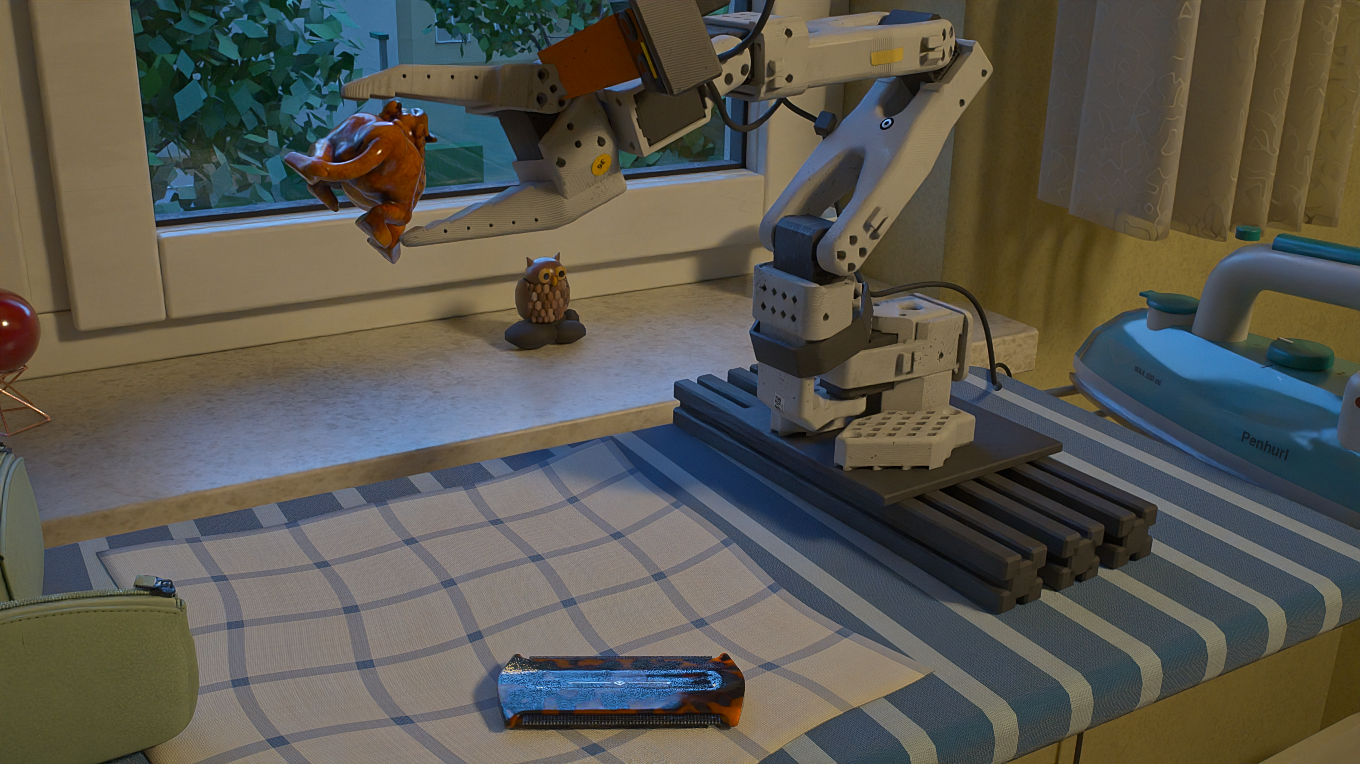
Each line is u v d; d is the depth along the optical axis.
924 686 0.576
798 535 0.710
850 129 0.694
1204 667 0.621
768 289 0.686
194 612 0.621
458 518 0.720
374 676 0.574
